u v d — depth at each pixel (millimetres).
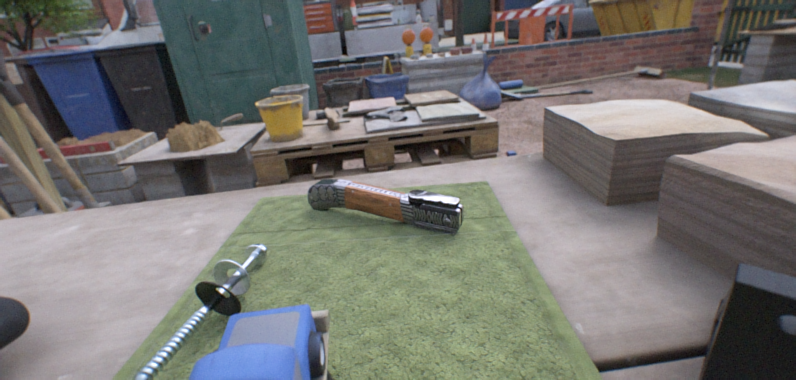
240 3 3134
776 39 3411
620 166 228
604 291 169
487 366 134
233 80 3360
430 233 223
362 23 6170
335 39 5999
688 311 153
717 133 224
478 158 1785
